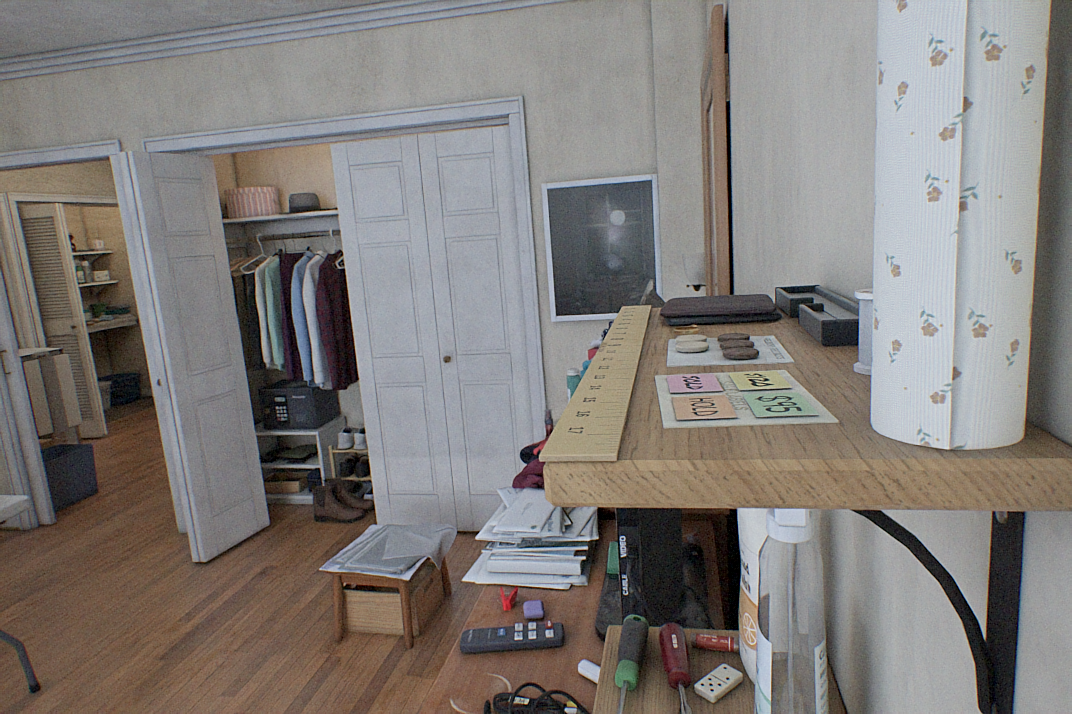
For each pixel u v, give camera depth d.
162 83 3.320
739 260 1.564
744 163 1.373
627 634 0.710
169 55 3.273
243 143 3.301
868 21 0.477
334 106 3.180
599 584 1.368
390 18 3.041
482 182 3.162
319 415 4.048
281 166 4.072
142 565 3.444
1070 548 0.247
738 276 1.606
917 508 0.240
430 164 3.191
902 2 0.230
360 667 2.491
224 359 3.505
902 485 0.237
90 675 2.562
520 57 2.980
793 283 0.830
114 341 7.544
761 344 0.459
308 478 4.100
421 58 3.061
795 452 0.253
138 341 7.485
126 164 3.052
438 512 3.542
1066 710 0.254
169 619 2.915
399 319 3.374
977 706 0.333
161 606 3.028
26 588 3.290
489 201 3.174
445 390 3.400
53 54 3.339
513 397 3.344
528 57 2.973
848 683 0.610
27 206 5.607
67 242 5.679
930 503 0.237
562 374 3.225
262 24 3.113
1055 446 0.240
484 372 3.343
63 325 5.782
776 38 0.897
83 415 5.937
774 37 0.914
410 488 3.546
